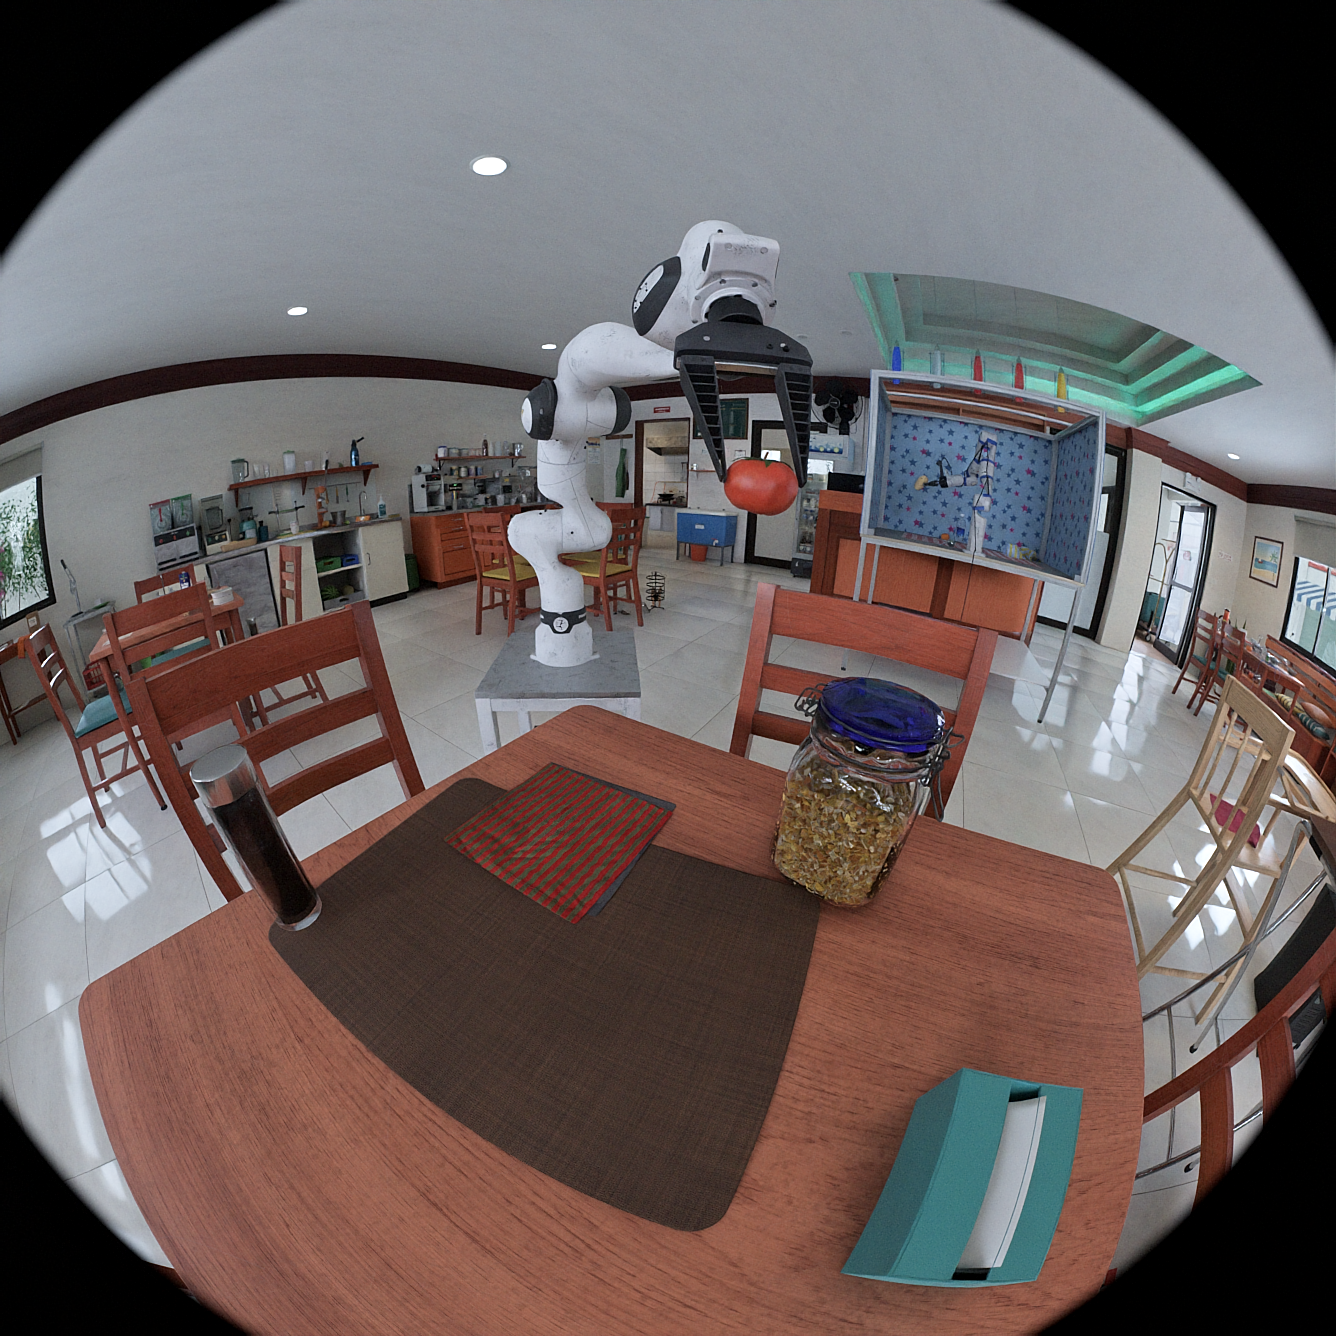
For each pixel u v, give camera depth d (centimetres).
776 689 78.5
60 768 117.5
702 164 113.9
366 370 349.0
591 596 428.7
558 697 101.5
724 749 190.7
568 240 187.6
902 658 66.6
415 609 391.4
